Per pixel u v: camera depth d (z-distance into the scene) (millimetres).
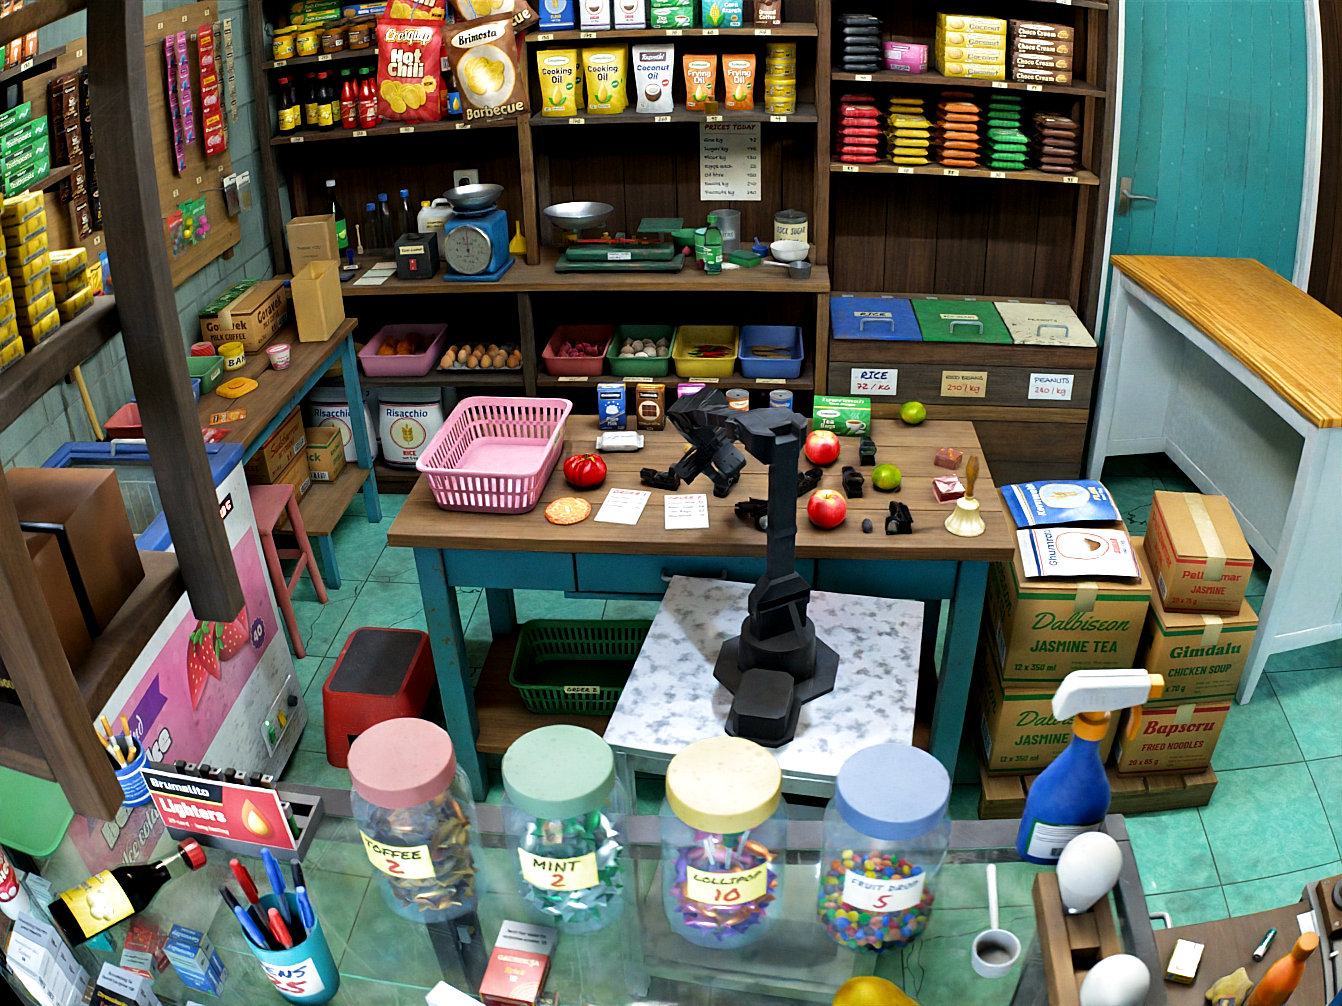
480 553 2165
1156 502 2315
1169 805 2347
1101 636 2188
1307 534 2396
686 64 3305
